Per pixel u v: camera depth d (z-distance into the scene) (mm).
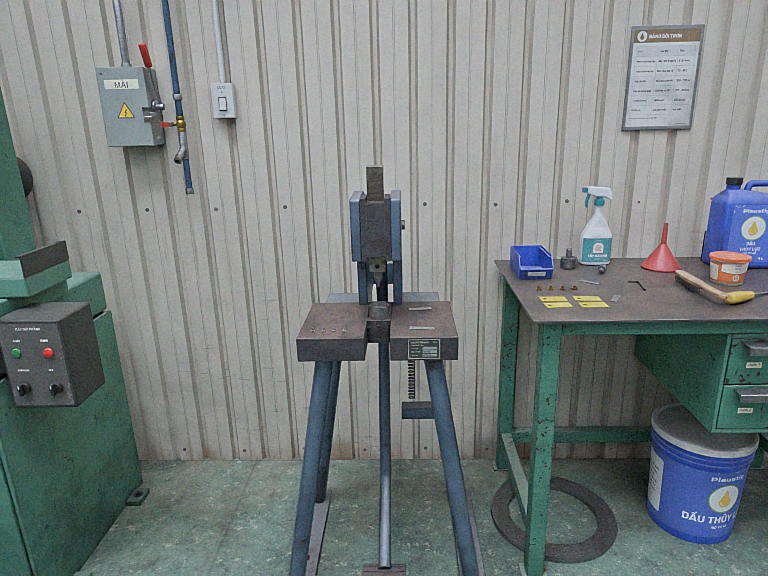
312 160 1893
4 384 1408
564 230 1944
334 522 1902
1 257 1667
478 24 1752
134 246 2001
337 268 2008
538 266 1848
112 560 1759
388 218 1270
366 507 1971
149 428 2232
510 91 1810
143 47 1667
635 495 2000
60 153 1924
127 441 2023
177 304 2065
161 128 1851
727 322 1400
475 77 1800
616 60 1774
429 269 2000
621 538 1800
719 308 1427
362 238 1286
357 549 1780
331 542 1812
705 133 1851
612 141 1849
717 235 1765
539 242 1959
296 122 1857
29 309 1391
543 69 1787
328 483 2106
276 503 2003
